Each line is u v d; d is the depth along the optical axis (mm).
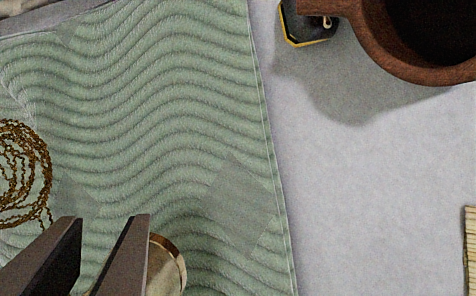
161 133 518
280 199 440
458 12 377
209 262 471
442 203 382
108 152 558
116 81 559
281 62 473
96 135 569
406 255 394
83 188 559
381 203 408
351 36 433
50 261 103
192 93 496
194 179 488
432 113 391
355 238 418
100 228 551
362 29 249
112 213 547
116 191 547
